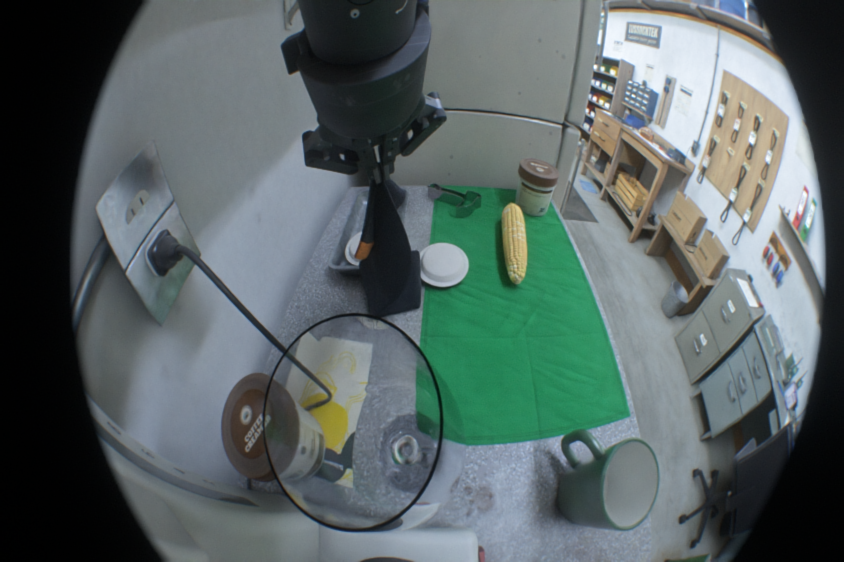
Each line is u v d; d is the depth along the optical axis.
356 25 0.060
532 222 0.500
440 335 0.323
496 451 0.226
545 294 0.372
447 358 0.301
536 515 0.172
